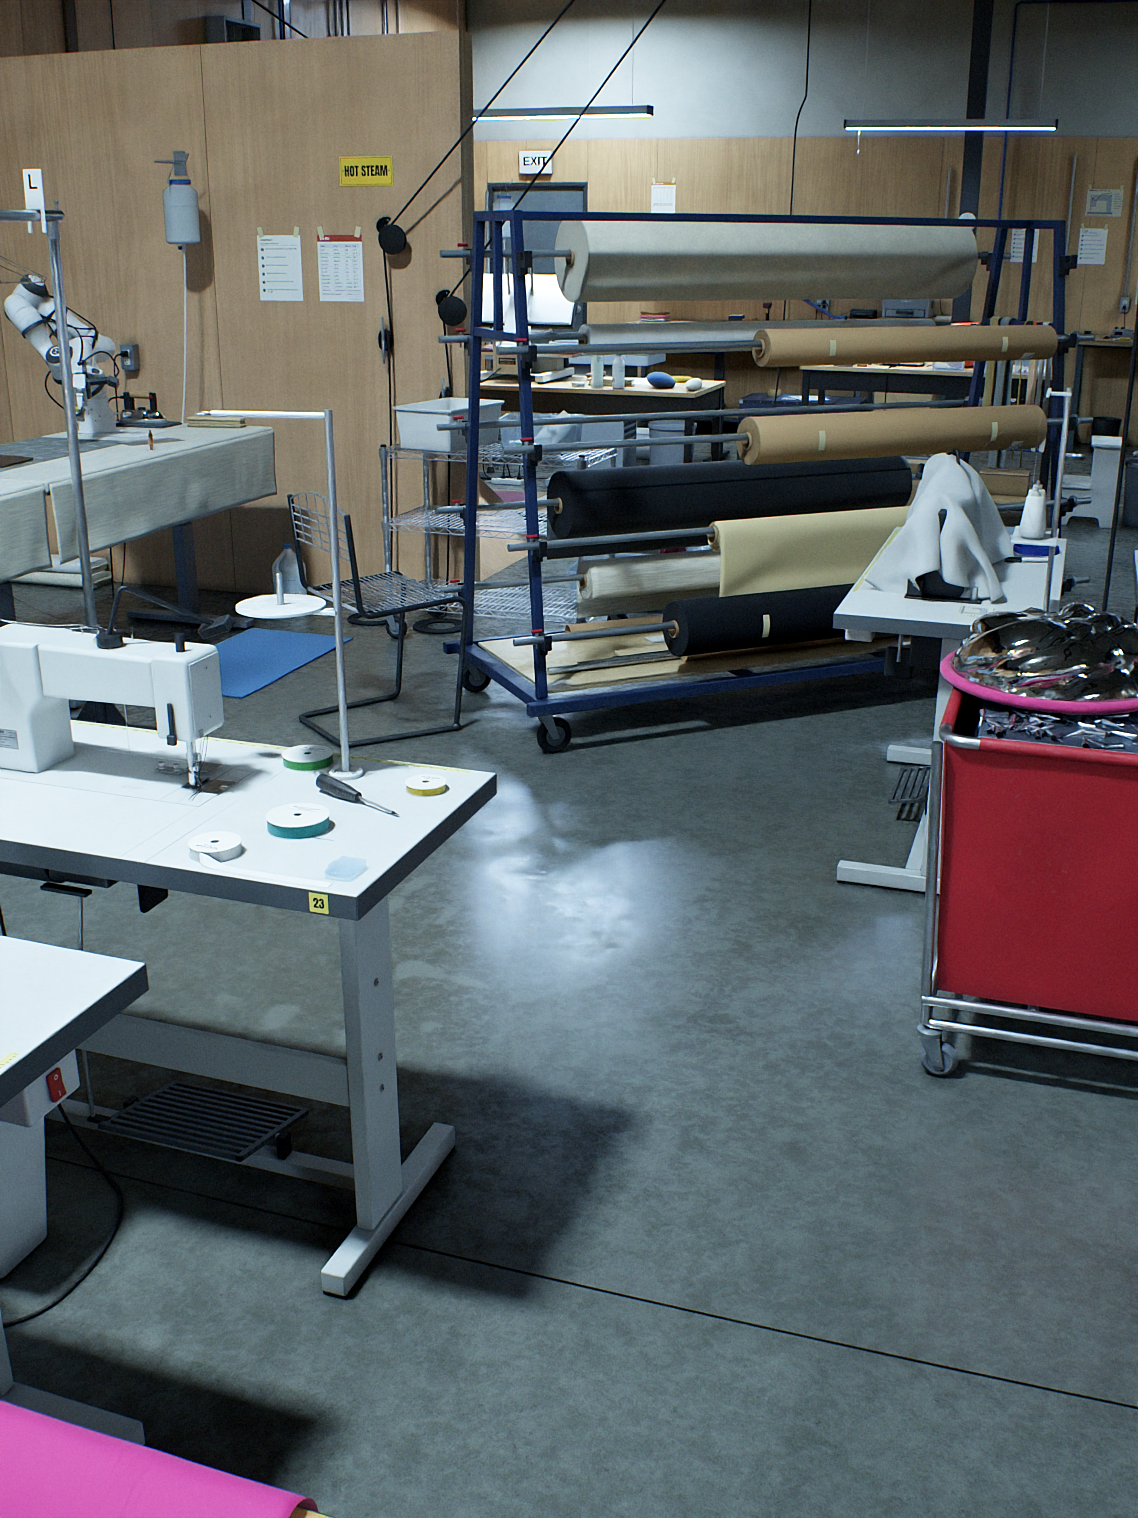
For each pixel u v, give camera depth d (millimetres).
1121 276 11773
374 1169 2458
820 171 12265
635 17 12348
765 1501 2003
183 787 2478
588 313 13304
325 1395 2188
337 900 2090
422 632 6366
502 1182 2695
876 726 5189
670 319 13081
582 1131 2851
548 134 12908
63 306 4238
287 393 6631
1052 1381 2215
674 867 4036
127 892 3865
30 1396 2107
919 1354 2274
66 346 4275
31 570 4862
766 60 12126
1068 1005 2911
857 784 4645
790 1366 2251
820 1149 2795
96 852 2217
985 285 12135
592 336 5137
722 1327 2334
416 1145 2803
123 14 8394
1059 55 11404
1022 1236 2546
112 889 3882
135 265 6672
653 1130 2855
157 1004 3306
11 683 2485
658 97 12504
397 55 5973
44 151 6635
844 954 3554
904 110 11908
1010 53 11514
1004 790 2790
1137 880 2763
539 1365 2253
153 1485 1099
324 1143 2807
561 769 4763
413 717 5261
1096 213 11681
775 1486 2028
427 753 4902
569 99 12750
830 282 5332
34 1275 2434
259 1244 2521
